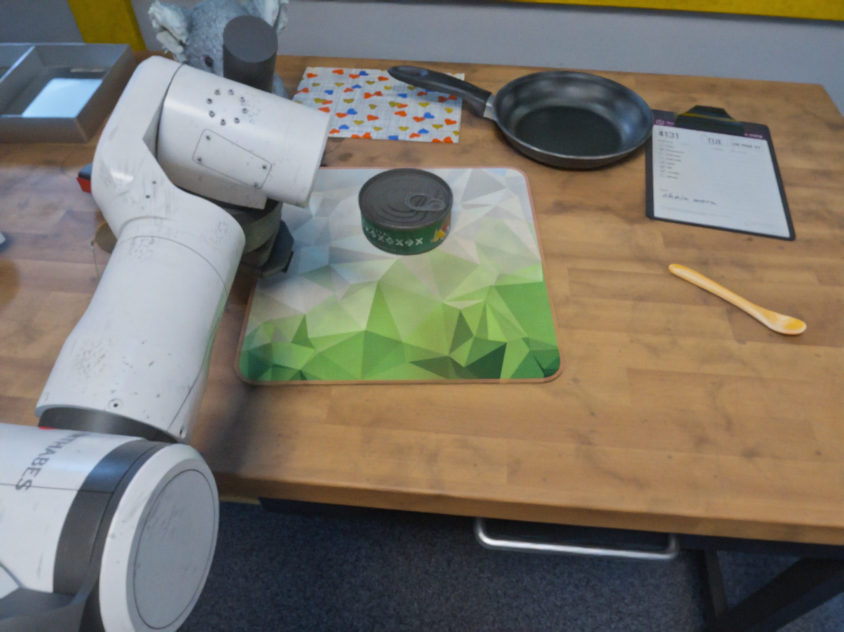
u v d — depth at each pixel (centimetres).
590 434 51.7
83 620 19.1
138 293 29.9
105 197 33.4
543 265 64.4
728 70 100.9
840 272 64.3
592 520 49.4
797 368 56.2
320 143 38.0
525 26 98.7
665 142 79.0
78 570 20.0
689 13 94.7
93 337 28.3
